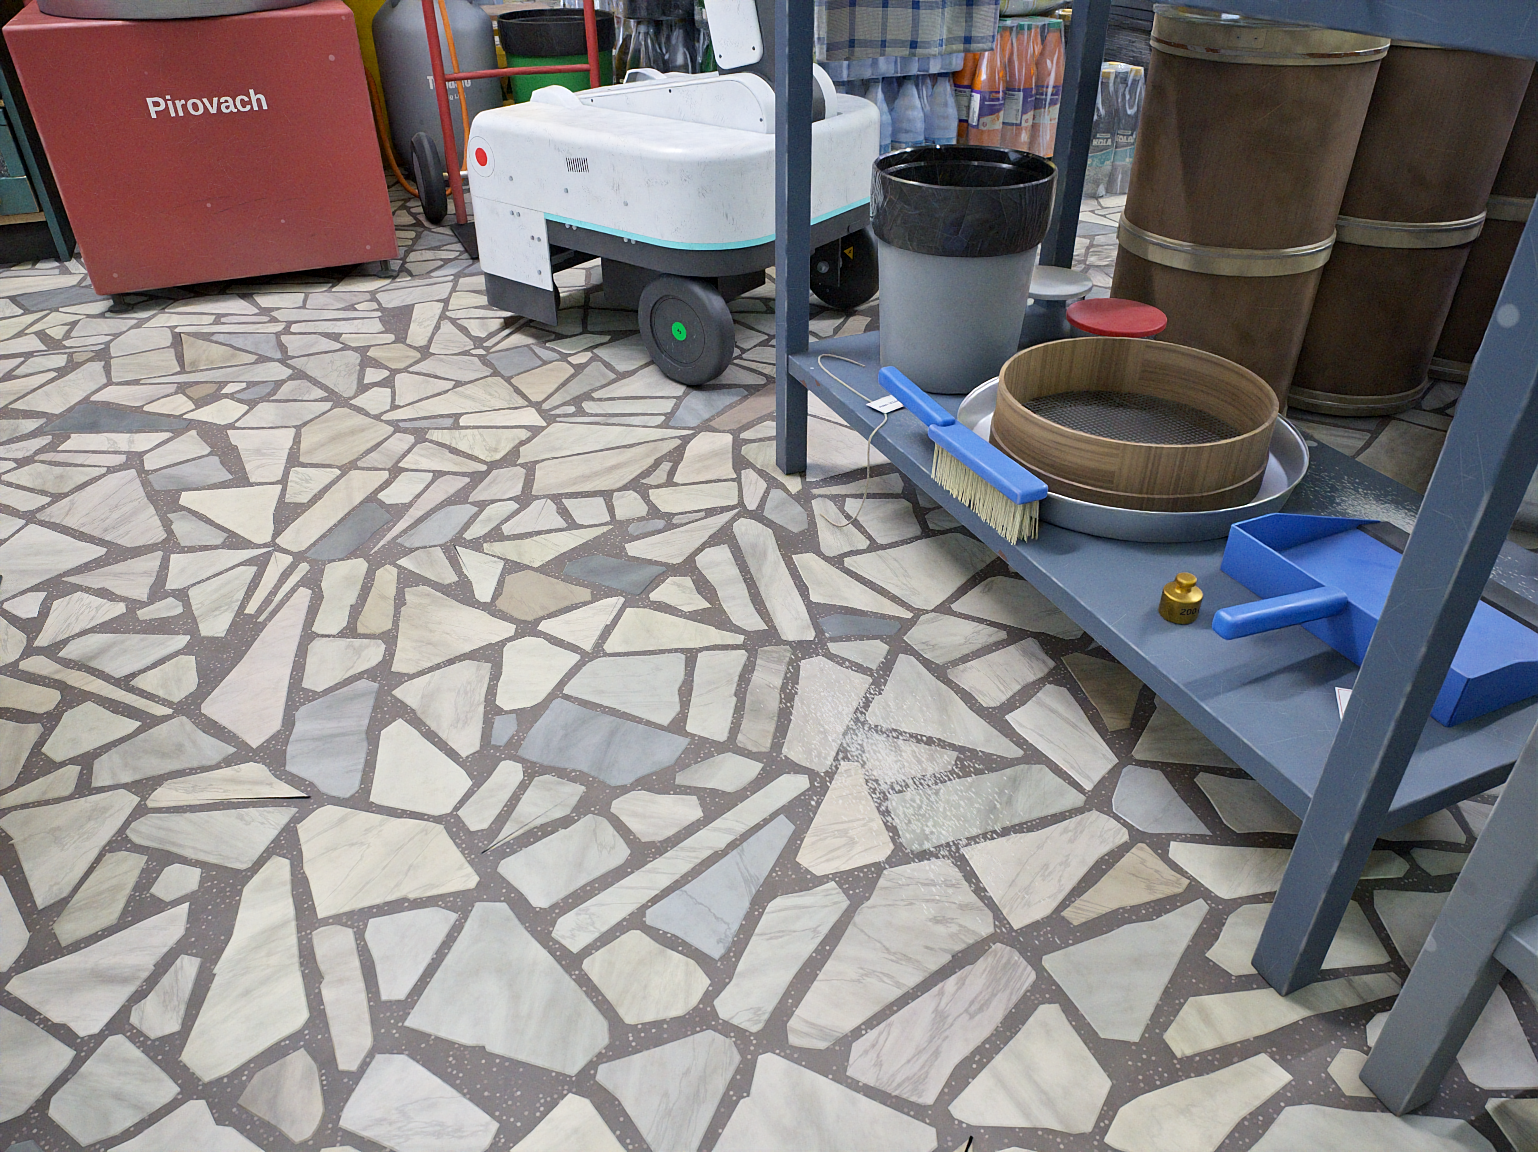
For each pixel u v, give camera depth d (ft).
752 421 5.566
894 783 3.403
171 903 3.027
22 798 3.362
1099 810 3.304
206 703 3.734
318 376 6.061
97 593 4.297
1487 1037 2.665
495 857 3.160
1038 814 3.287
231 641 4.032
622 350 6.358
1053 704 3.710
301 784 3.411
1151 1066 2.609
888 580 4.344
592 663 3.908
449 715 3.676
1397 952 2.875
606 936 2.928
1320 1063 2.613
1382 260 5.140
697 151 5.214
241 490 4.981
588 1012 2.733
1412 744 2.331
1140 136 4.904
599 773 3.442
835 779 3.415
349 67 6.685
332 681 3.830
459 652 3.965
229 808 3.327
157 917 2.983
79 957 2.876
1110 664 3.890
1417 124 4.815
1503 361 1.875
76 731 3.617
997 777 3.419
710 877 3.091
